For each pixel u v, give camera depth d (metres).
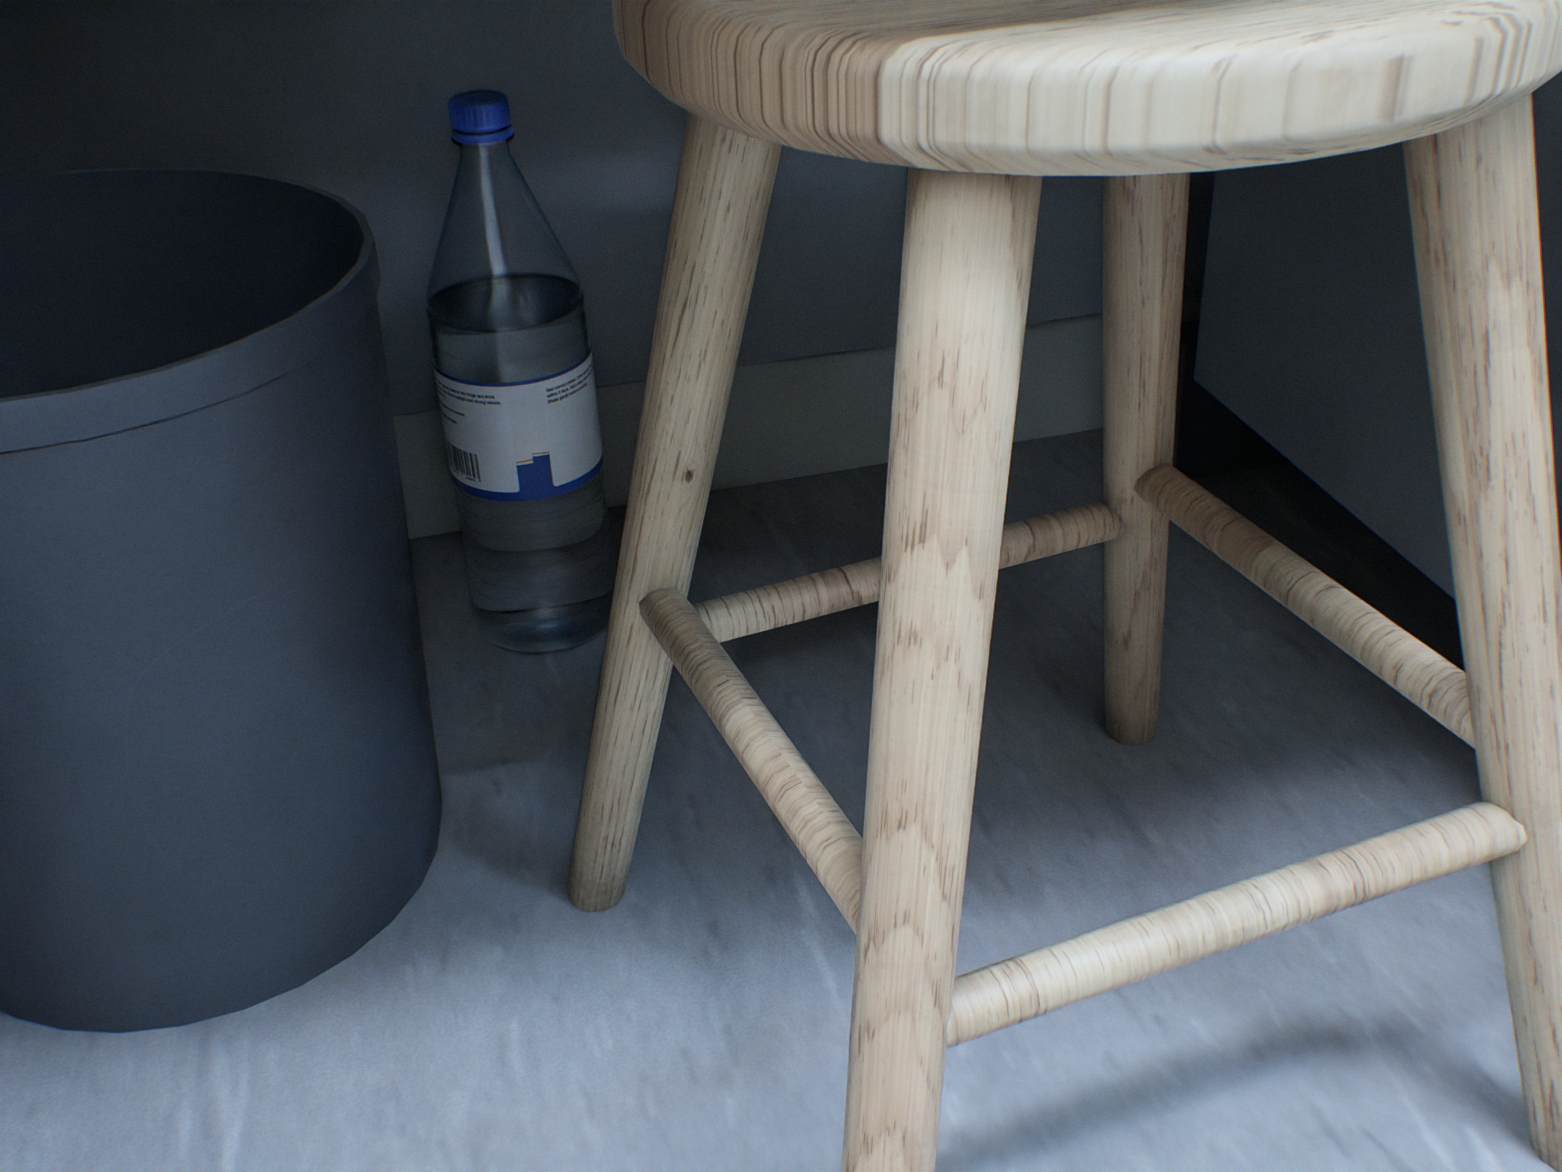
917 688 0.489
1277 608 1.031
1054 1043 0.743
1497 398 0.534
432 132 0.995
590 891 0.817
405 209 1.012
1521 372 0.531
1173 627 1.017
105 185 0.824
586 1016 0.767
